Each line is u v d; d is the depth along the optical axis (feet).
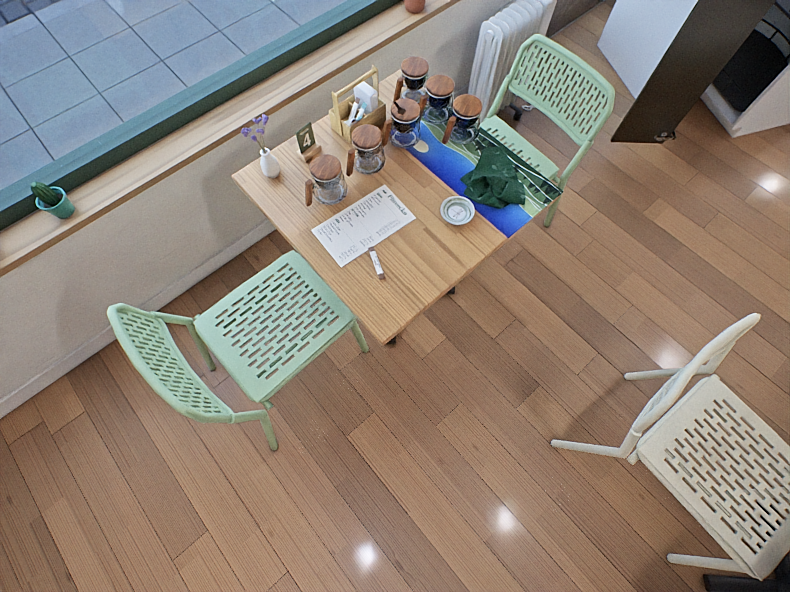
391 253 3.965
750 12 5.281
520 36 6.400
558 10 8.250
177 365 4.085
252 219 6.463
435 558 5.095
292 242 4.020
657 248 6.779
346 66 5.508
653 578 5.003
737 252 6.742
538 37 5.099
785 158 7.491
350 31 5.702
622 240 6.840
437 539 5.175
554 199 4.197
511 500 5.341
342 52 5.538
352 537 5.188
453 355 6.095
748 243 6.806
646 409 4.015
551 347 6.134
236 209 6.079
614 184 7.284
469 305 6.402
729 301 6.407
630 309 6.363
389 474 5.469
